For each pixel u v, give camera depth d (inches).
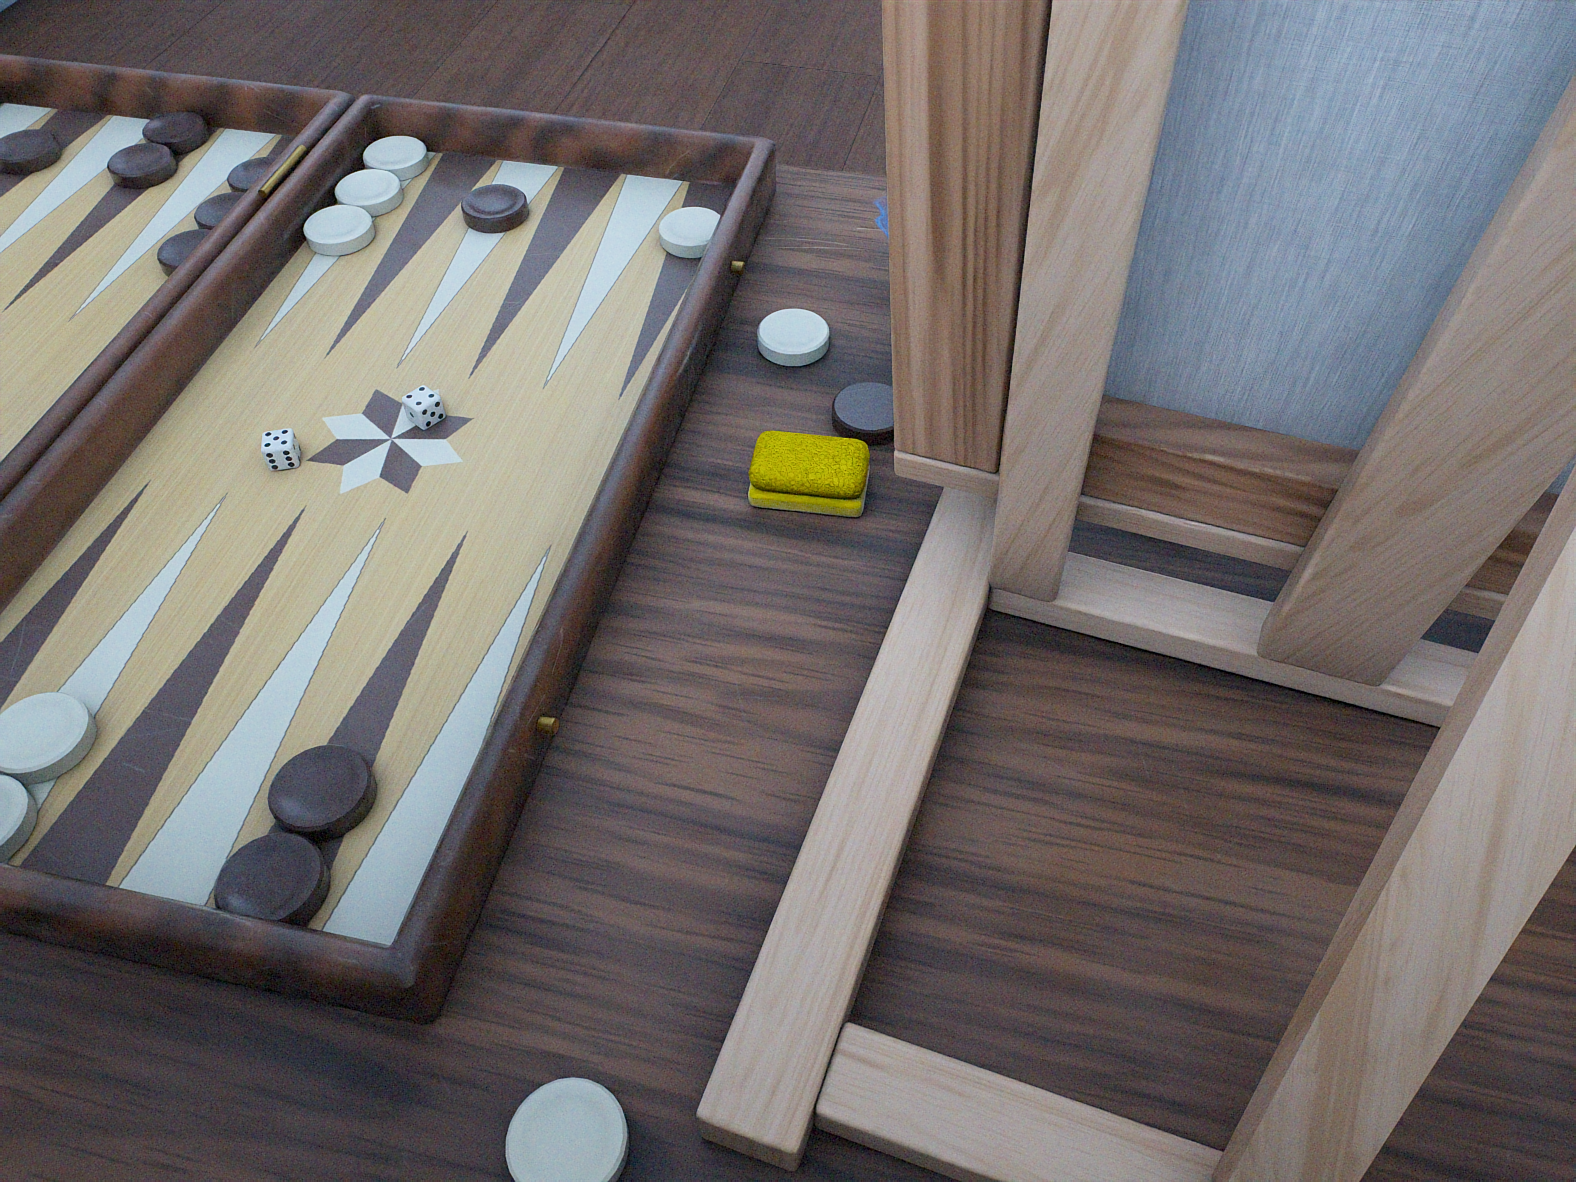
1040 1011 13.91
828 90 63.69
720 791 15.78
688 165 24.30
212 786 15.57
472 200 23.61
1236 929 14.53
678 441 20.01
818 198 24.57
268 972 13.54
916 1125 12.51
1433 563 13.33
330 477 19.15
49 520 18.09
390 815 15.29
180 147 25.17
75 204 24.11
